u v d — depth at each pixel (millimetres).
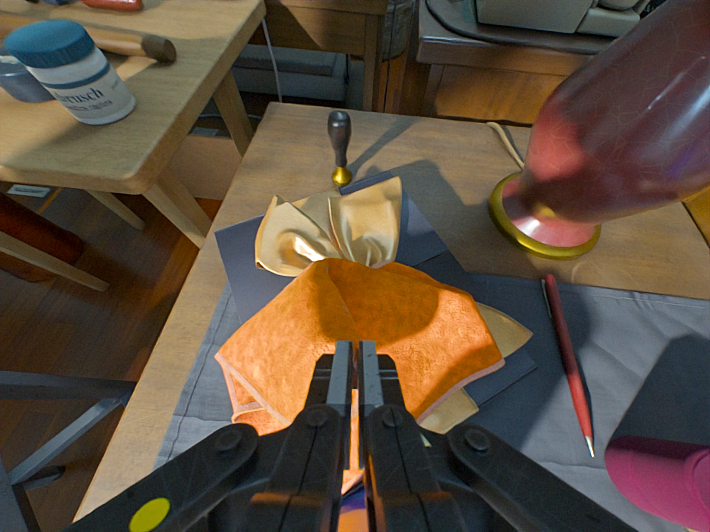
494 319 192
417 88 496
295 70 791
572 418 203
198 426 192
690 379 220
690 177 166
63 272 798
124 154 265
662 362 226
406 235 233
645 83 154
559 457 191
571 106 186
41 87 289
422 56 341
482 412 202
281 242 198
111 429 746
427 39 326
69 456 714
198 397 200
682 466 147
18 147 265
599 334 235
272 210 207
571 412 205
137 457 183
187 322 228
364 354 94
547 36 337
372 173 321
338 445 57
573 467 188
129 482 177
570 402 208
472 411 169
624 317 243
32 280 931
